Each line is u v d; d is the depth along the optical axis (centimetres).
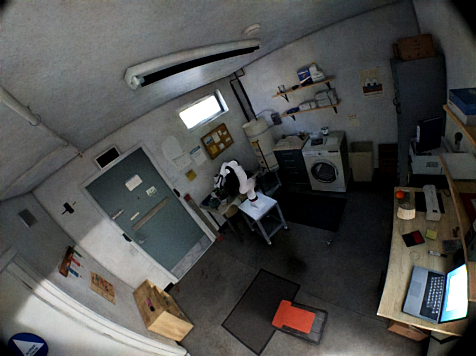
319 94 209.3
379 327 88.7
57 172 144.2
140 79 68.8
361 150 230.6
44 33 19.0
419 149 102.9
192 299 207.4
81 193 163.3
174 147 245.0
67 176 152.2
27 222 89.8
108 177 185.4
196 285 227.0
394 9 97.7
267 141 312.5
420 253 72.0
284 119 298.8
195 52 86.3
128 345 99.7
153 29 45.9
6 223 65.6
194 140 267.2
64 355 61.3
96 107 81.7
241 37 103.2
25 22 13.5
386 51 133.2
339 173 228.2
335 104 202.0
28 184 99.6
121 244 194.1
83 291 100.7
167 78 118.4
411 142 117.1
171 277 239.4
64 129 74.0
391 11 101.3
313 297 145.6
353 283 134.8
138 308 160.1
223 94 303.6
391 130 183.7
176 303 210.1
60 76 35.8
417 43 76.1
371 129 204.5
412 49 82.0
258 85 286.6
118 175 193.8
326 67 196.2
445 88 76.9
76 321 76.7
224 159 309.3
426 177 100.3
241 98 329.8
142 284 194.3
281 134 324.7
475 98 32.3
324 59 190.7
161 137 231.0
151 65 70.7
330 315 121.7
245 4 55.6
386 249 140.4
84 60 38.0
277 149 291.7
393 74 122.7
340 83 197.6
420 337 56.4
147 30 44.5
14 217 77.5
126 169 200.6
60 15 18.3
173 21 47.3
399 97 114.2
